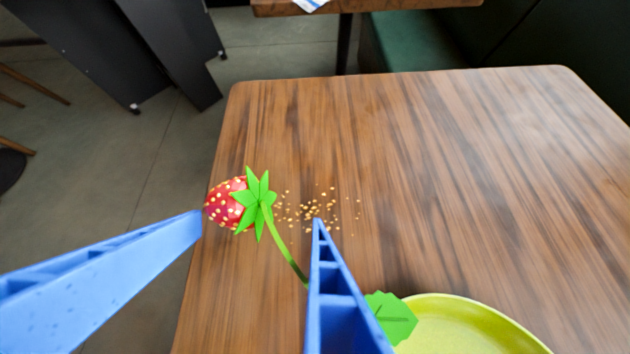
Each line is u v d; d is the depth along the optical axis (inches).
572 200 9.28
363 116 12.11
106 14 39.25
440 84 13.25
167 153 47.06
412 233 8.81
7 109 56.11
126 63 45.77
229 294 7.91
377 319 4.19
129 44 44.33
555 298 7.51
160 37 37.52
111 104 55.63
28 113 55.03
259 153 11.06
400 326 4.16
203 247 8.79
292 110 12.52
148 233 3.03
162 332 30.89
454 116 11.91
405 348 6.81
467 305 6.75
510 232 8.70
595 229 8.64
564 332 7.02
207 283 8.11
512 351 6.56
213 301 7.81
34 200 42.27
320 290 2.51
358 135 11.45
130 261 2.69
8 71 44.65
